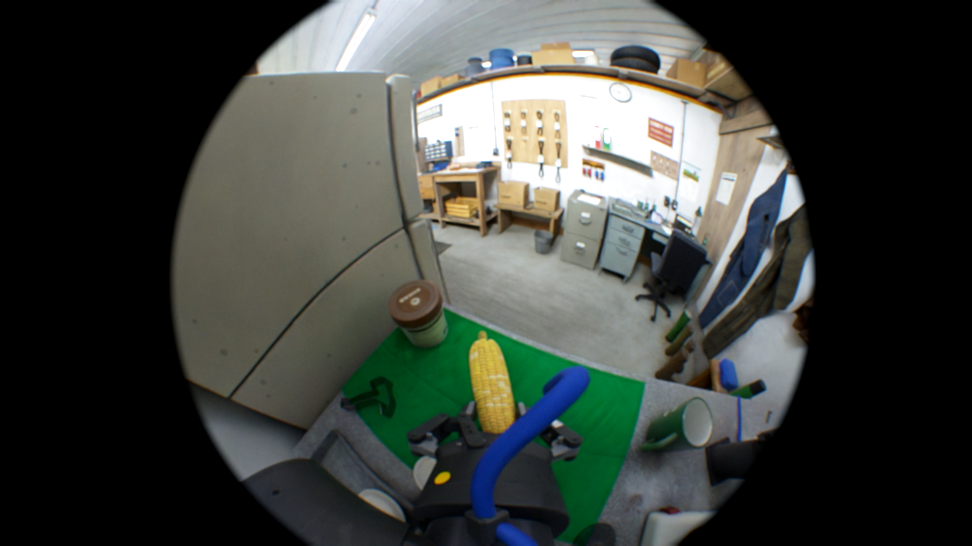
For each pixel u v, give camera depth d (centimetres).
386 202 29.3
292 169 9.9
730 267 51.6
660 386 20.3
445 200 288.7
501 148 215.3
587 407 22.5
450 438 20.4
